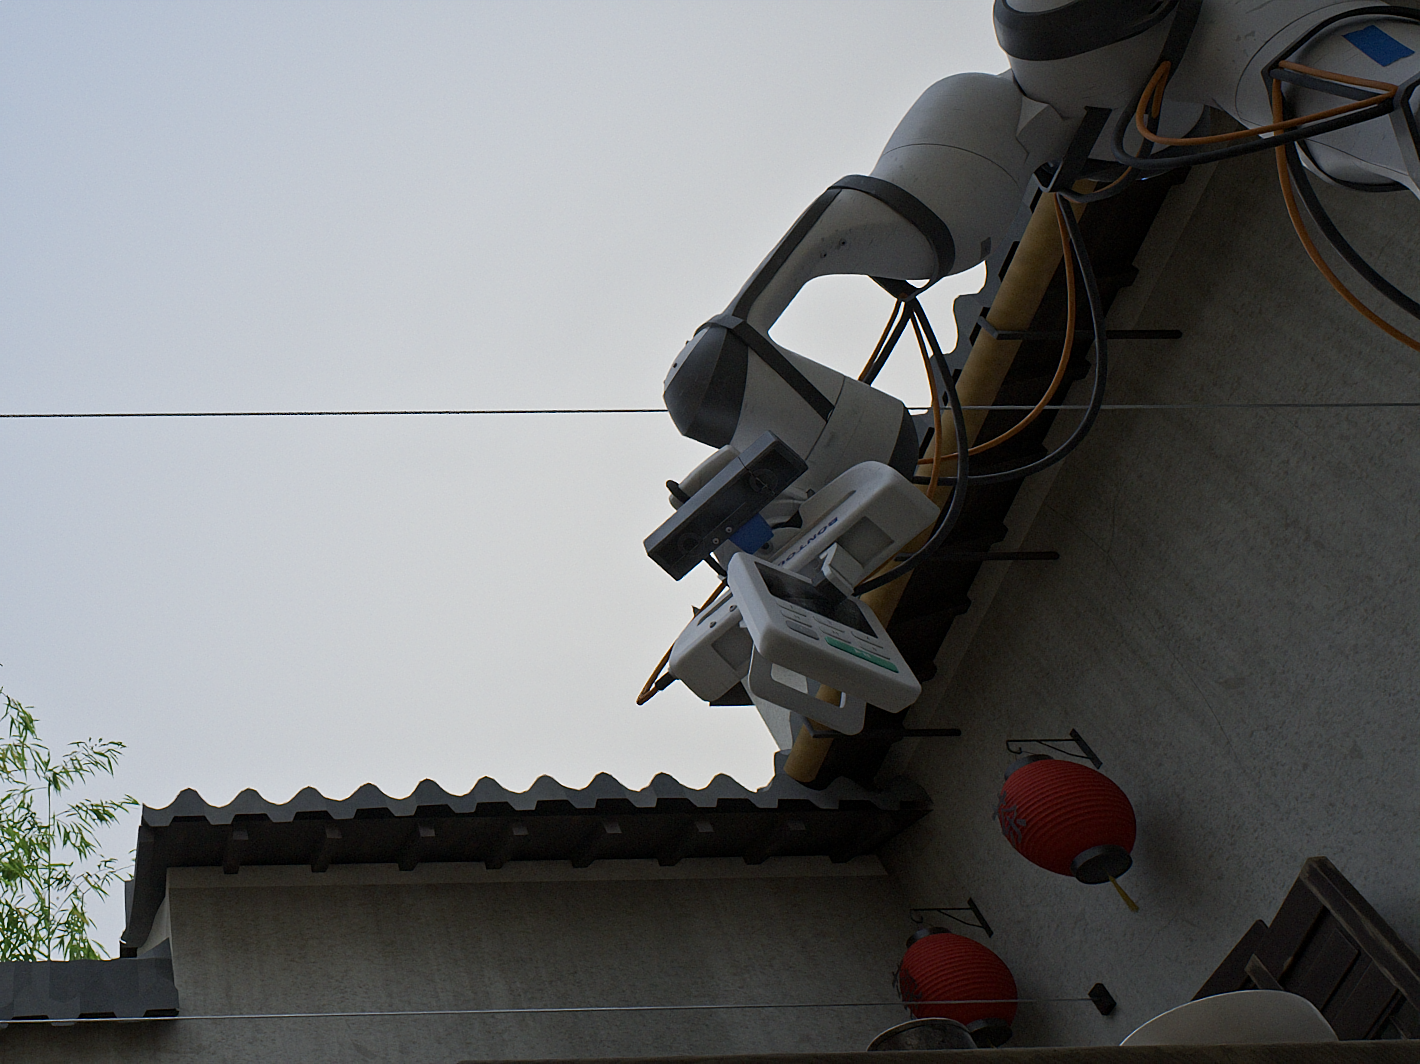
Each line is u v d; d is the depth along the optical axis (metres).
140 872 4.467
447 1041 4.020
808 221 1.048
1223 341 3.205
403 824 4.300
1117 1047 0.635
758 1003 4.131
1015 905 3.928
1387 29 0.838
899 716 4.485
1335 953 2.816
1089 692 3.636
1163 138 0.869
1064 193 1.058
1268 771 3.089
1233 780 3.183
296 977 4.190
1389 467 2.800
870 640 0.751
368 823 4.284
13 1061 3.956
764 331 1.009
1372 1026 2.740
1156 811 3.411
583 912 4.393
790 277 1.028
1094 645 3.617
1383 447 2.813
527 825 4.335
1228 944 3.199
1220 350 3.213
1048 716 3.791
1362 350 2.858
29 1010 3.955
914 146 1.053
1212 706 3.241
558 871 4.526
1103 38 0.970
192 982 4.173
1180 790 3.336
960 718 4.170
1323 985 2.861
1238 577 3.166
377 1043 4.013
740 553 0.817
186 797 4.295
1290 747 3.032
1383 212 2.810
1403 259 2.768
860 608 0.795
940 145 1.038
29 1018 4.036
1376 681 2.830
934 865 4.301
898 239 1.025
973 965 3.789
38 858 8.045
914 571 4.003
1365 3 0.870
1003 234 1.025
